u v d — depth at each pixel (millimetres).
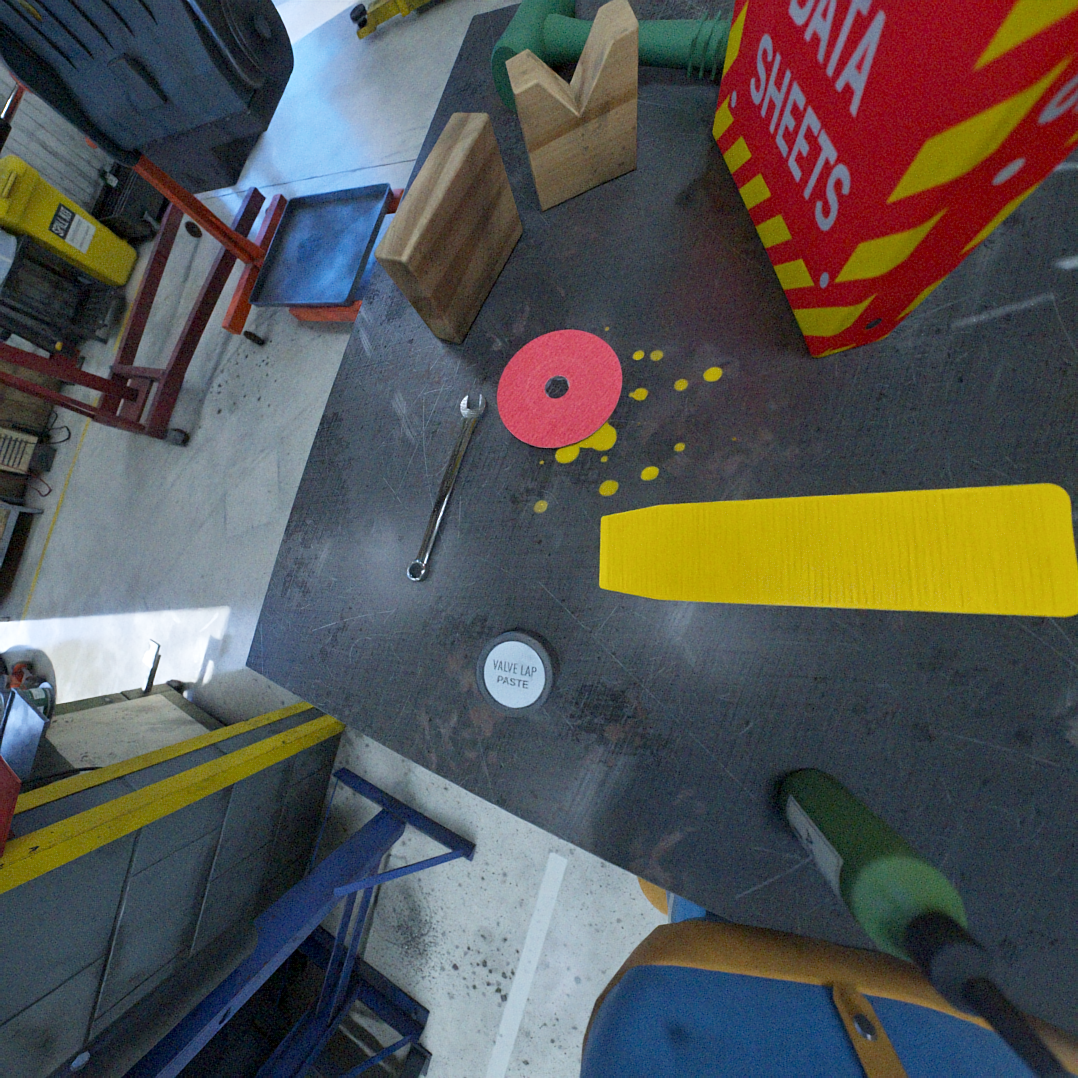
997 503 156
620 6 210
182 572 1681
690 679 224
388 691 284
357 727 288
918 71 120
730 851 204
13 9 726
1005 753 174
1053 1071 74
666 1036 152
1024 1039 81
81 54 799
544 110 237
